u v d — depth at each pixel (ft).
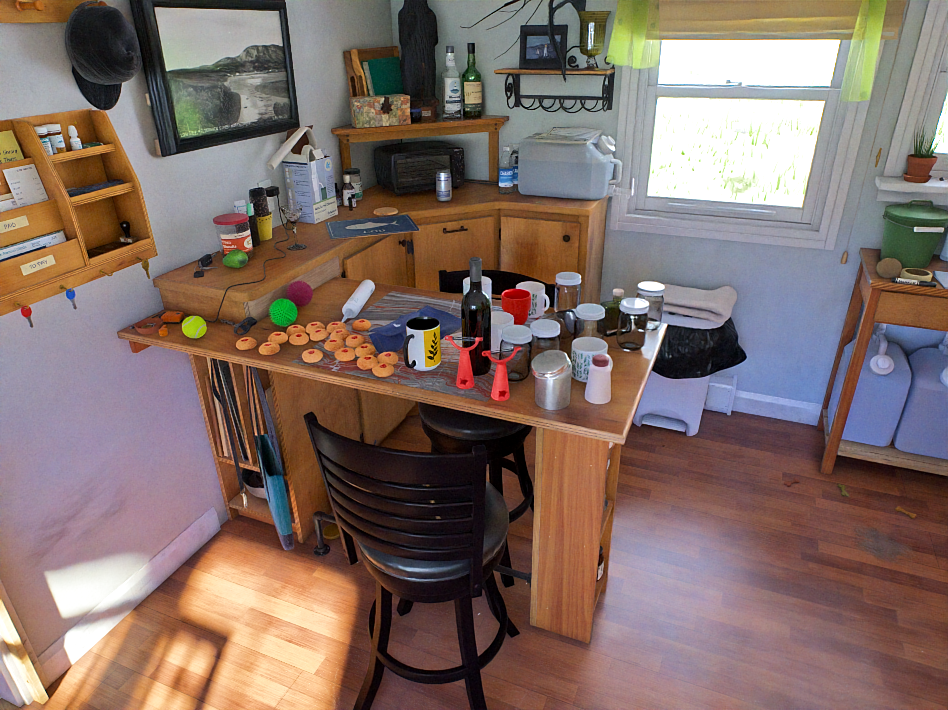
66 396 6.036
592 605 6.386
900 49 7.774
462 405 5.109
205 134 6.836
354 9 9.100
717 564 7.567
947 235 8.216
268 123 7.639
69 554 6.340
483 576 5.207
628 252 10.113
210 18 6.636
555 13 9.072
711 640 6.649
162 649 6.669
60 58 5.478
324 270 7.468
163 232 6.738
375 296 7.117
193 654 6.609
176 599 7.247
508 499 8.656
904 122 8.015
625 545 7.865
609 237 10.129
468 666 5.536
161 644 6.723
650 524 8.182
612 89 9.186
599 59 9.103
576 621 6.566
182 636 6.807
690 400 9.587
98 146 5.675
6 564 5.770
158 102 6.260
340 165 9.402
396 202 9.323
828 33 7.784
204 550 7.915
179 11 6.282
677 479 8.967
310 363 5.727
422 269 9.261
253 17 7.171
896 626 6.761
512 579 7.320
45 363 5.797
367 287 6.980
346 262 7.758
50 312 5.762
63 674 6.431
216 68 6.819
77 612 6.534
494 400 5.131
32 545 5.968
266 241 7.763
